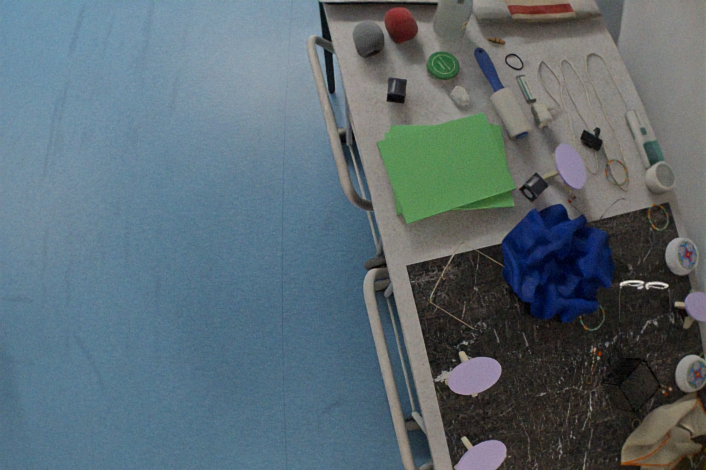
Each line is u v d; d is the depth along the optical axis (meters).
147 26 1.983
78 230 1.790
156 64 1.939
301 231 1.802
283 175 1.843
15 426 1.616
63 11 2.017
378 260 1.661
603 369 0.874
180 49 1.954
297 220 1.810
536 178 0.912
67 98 1.910
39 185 1.827
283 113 1.893
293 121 1.886
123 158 1.852
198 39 1.964
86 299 1.737
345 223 1.810
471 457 0.788
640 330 0.889
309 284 1.765
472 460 0.787
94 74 1.933
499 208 0.936
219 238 1.793
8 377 1.658
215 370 1.698
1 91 1.926
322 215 1.815
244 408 1.674
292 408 1.678
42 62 1.954
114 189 1.825
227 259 1.778
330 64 1.684
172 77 1.925
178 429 1.650
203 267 1.771
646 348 0.882
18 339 1.693
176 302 1.743
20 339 1.694
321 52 1.951
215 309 1.742
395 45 1.004
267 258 1.781
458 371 0.818
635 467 0.832
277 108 1.897
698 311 0.840
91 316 1.724
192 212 1.810
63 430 1.627
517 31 1.020
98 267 1.762
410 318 0.893
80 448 1.616
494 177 0.910
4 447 1.592
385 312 1.750
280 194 1.828
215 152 1.858
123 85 1.919
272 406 1.678
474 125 0.930
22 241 1.777
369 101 0.975
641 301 0.901
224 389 1.686
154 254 1.777
